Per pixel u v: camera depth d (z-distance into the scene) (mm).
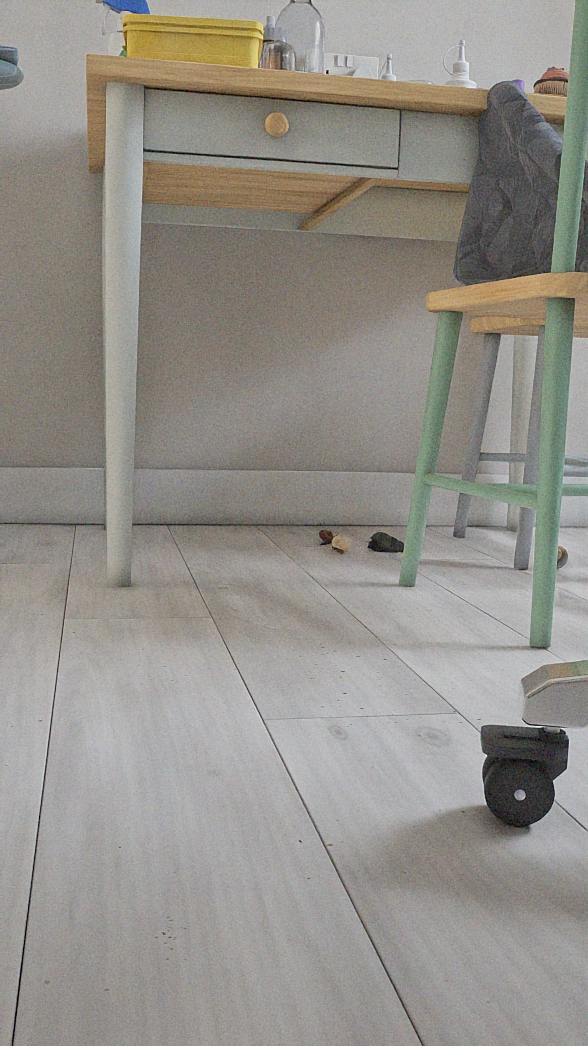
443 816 747
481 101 1500
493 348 2065
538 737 738
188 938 571
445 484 1496
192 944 565
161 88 1455
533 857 685
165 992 519
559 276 1218
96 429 2166
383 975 541
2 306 2097
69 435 2157
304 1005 512
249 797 771
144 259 2137
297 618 1367
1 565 1677
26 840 686
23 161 2066
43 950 553
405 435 2294
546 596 1239
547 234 1468
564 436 1247
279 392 2228
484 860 678
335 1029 493
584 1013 511
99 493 2170
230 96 1471
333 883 641
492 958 560
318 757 859
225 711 971
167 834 703
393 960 555
